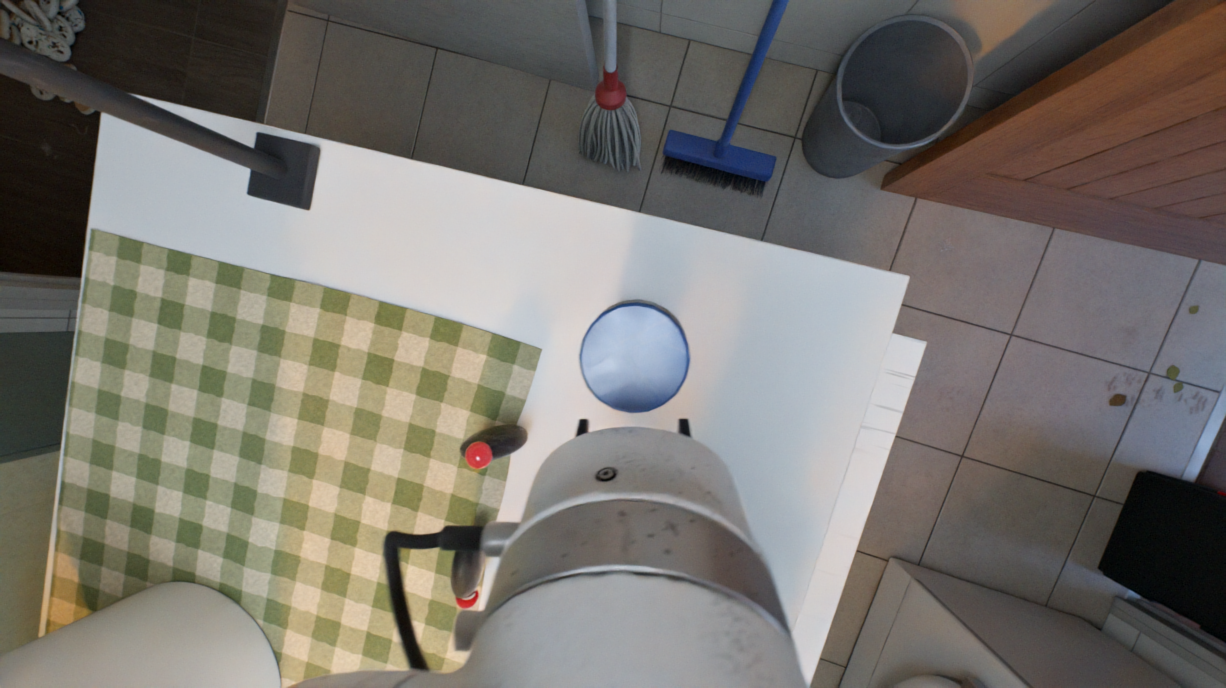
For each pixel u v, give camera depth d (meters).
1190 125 0.674
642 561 0.093
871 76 1.052
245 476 0.474
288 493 0.470
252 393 0.464
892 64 1.000
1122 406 1.151
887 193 1.169
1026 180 0.951
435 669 0.468
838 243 1.193
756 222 1.211
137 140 0.457
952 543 1.227
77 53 1.390
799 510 0.415
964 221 1.155
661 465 0.141
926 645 1.026
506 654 0.084
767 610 0.096
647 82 1.211
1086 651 1.003
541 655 0.080
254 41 1.323
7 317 0.910
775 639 0.090
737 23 1.079
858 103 1.154
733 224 1.218
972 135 0.838
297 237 0.447
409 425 0.448
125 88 1.382
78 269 1.455
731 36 1.130
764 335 0.405
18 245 1.473
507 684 0.078
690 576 0.091
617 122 1.061
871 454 0.407
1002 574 1.219
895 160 1.160
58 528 0.506
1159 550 1.073
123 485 0.492
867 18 0.952
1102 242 1.124
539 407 0.435
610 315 0.205
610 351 0.206
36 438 0.612
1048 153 0.835
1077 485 1.179
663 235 0.408
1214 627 0.948
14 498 0.572
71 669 0.364
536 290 0.425
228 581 0.486
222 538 0.484
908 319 1.190
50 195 1.443
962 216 1.155
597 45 1.218
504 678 0.080
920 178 1.042
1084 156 0.816
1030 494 1.194
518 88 1.251
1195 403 1.132
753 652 0.082
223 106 1.352
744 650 0.081
